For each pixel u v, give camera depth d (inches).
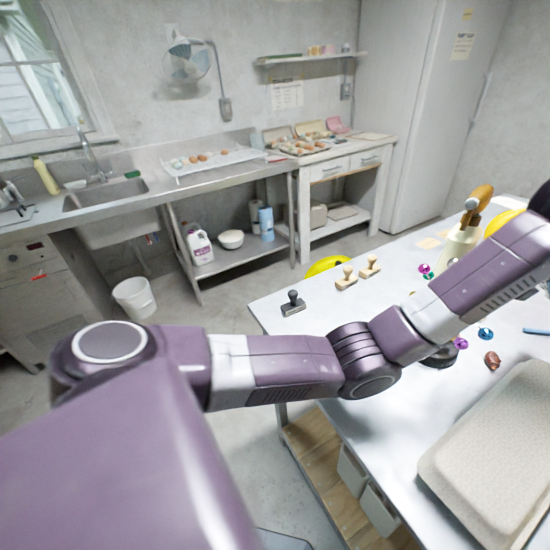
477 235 21.26
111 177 71.38
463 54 72.77
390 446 16.18
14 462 5.73
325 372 13.50
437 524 13.30
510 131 82.77
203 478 5.25
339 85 90.38
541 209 11.26
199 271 78.11
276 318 25.46
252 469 45.53
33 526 4.84
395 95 80.40
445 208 108.84
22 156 61.60
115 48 60.15
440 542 12.80
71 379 9.10
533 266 10.86
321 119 92.26
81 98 63.85
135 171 70.69
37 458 5.75
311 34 78.28
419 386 18.97
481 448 13.40
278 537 32.84
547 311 23.30
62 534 4.71
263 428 50.65
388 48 77.27
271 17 71.45
